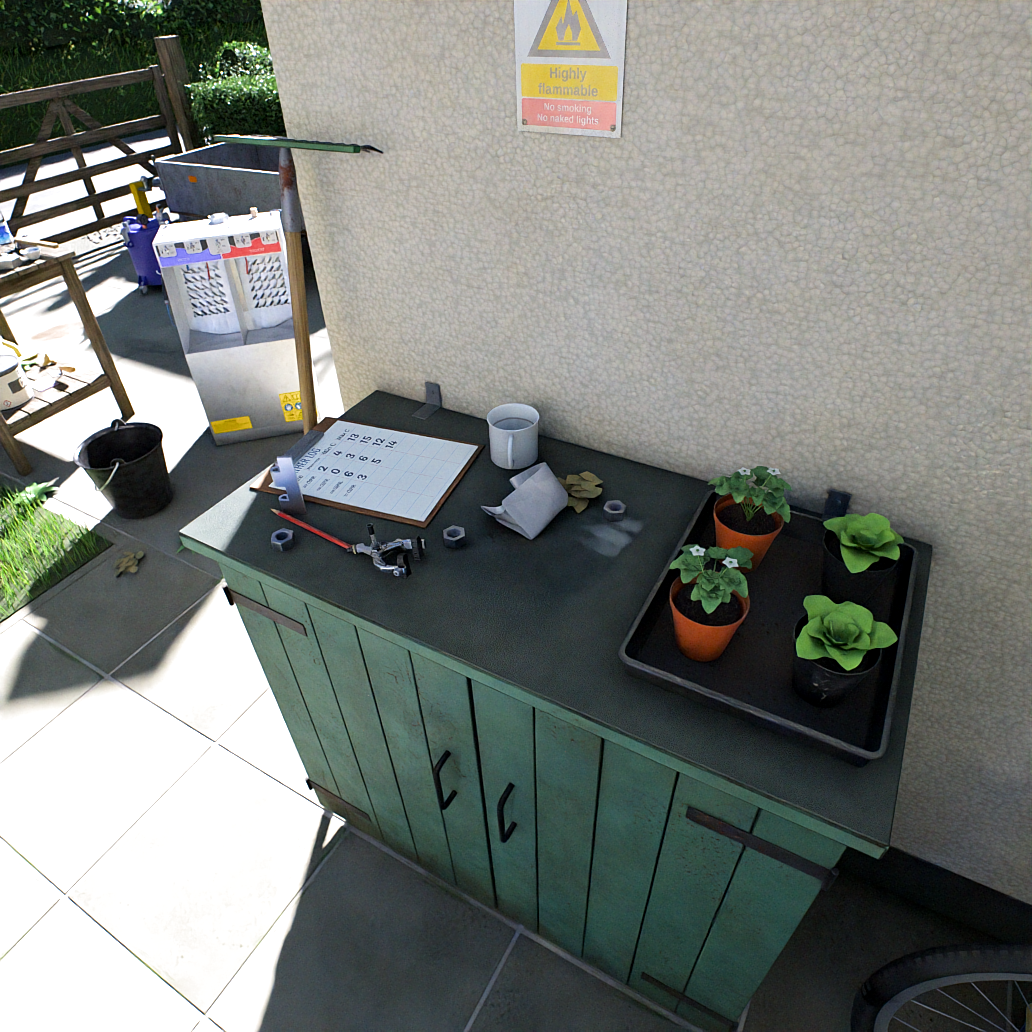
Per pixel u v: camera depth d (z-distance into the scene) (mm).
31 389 2829
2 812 1647
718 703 748
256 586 1072
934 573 991
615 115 851
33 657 2031
